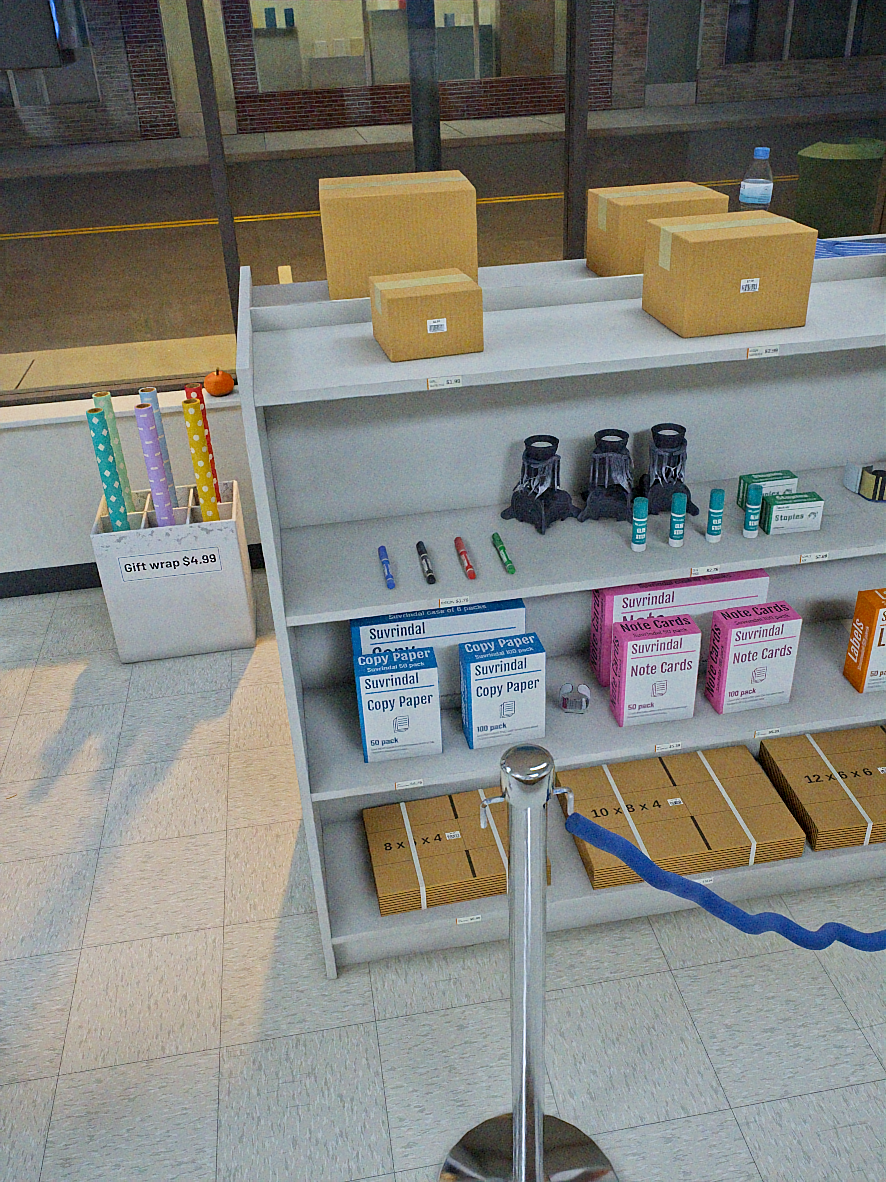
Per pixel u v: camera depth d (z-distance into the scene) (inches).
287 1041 77.58
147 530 115.92
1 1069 76.58
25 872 94.26
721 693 77.45
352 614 65.86
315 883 76.84
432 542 73.27
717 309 62.73
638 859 51.36
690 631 74.50
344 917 81.84
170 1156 70.15
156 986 82.52
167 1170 69.31
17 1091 74.94
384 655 73.54
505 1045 76.45
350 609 65.66
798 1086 72.57
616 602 78.29
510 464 76.89
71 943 86.76
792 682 81.68
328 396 58.45
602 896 82.86
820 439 80.24
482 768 74.21
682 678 76.17
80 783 104.92
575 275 78.87
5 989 82.92
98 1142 71.26
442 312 60.89
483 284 77.67
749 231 61.96
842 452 81.16
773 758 92.56
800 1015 77.56
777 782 92.07
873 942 57.59
